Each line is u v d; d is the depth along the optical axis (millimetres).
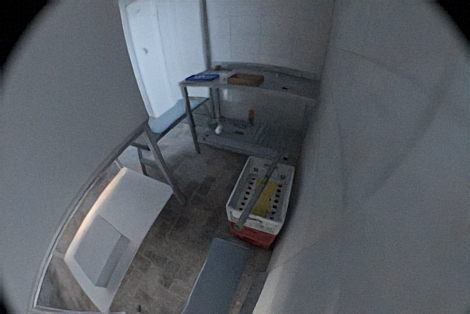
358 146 216
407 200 84
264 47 1101
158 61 1446
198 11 869
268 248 1140
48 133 226
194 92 1708
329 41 768
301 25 815
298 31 870
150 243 1133
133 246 890
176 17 938
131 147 1907
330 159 382
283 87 912
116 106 472
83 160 401
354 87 260
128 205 1086
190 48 1239
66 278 756
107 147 501
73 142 338
